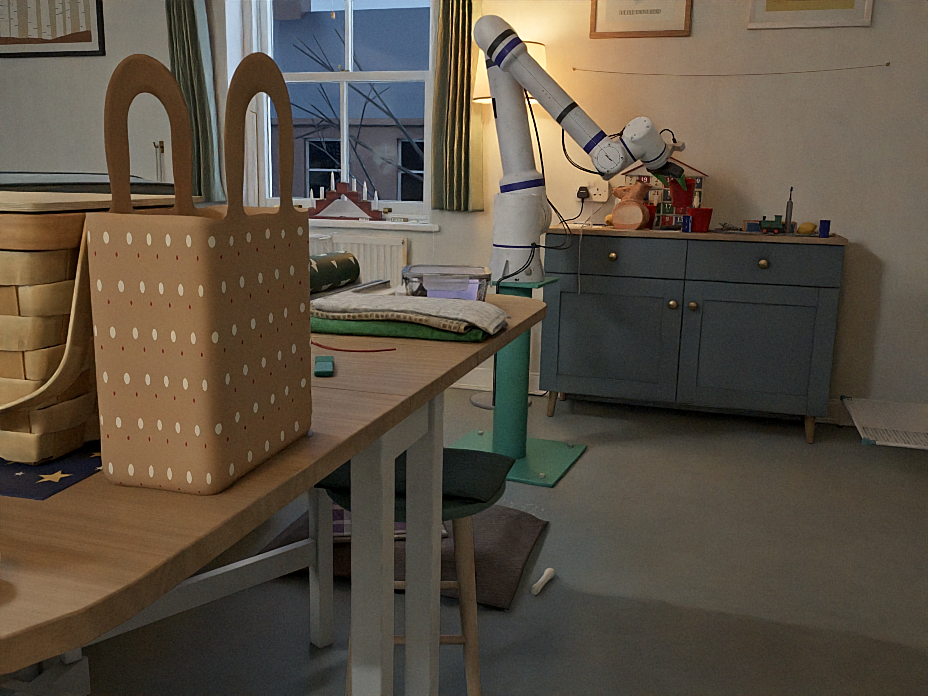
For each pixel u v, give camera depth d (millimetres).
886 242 3371
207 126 4113
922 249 3338
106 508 593
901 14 3212
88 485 635
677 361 3296
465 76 3619
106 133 616
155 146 4207
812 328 3136
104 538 545
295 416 739
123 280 599
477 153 3705
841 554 2291
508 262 2818
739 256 3157
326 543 1746
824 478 2879
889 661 1781
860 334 3462
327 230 4076
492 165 3781
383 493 968
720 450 3155
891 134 3296
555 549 2284
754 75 3400
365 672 1017
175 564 526
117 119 628
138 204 702
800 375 3179
